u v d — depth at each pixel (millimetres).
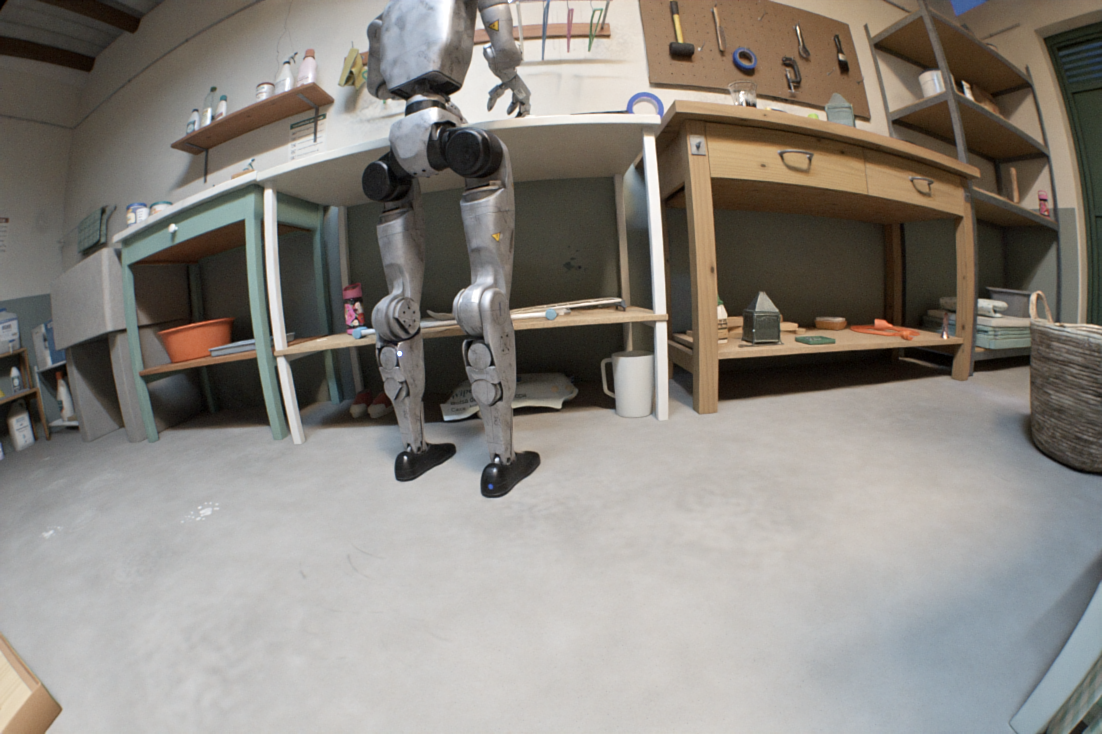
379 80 824
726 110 968
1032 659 197
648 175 1028
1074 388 465
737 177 1062
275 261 1007
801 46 1381
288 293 1547
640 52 1430
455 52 647
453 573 558
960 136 1093
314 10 1229
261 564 532
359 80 1314
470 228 742
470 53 686
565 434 1125
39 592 231
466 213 735
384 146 937
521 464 863
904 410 1046
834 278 1699
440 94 711
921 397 1143
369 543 627
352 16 1271
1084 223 1058
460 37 641
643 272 1643
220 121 1144
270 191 947
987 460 650
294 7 1204
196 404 1533
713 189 1204
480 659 398
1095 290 1083
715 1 1349
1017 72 992
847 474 737
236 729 231
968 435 794
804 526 595
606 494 782
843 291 1715
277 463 969
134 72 1078
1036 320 647
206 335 1208
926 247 1693
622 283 1594
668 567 549
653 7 1353
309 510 727
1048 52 796
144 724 171
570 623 456
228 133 1274
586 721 314
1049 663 176
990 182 1623
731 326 1464
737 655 374
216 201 972
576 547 618
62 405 1215
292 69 1302
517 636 436
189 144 1188
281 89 1203
